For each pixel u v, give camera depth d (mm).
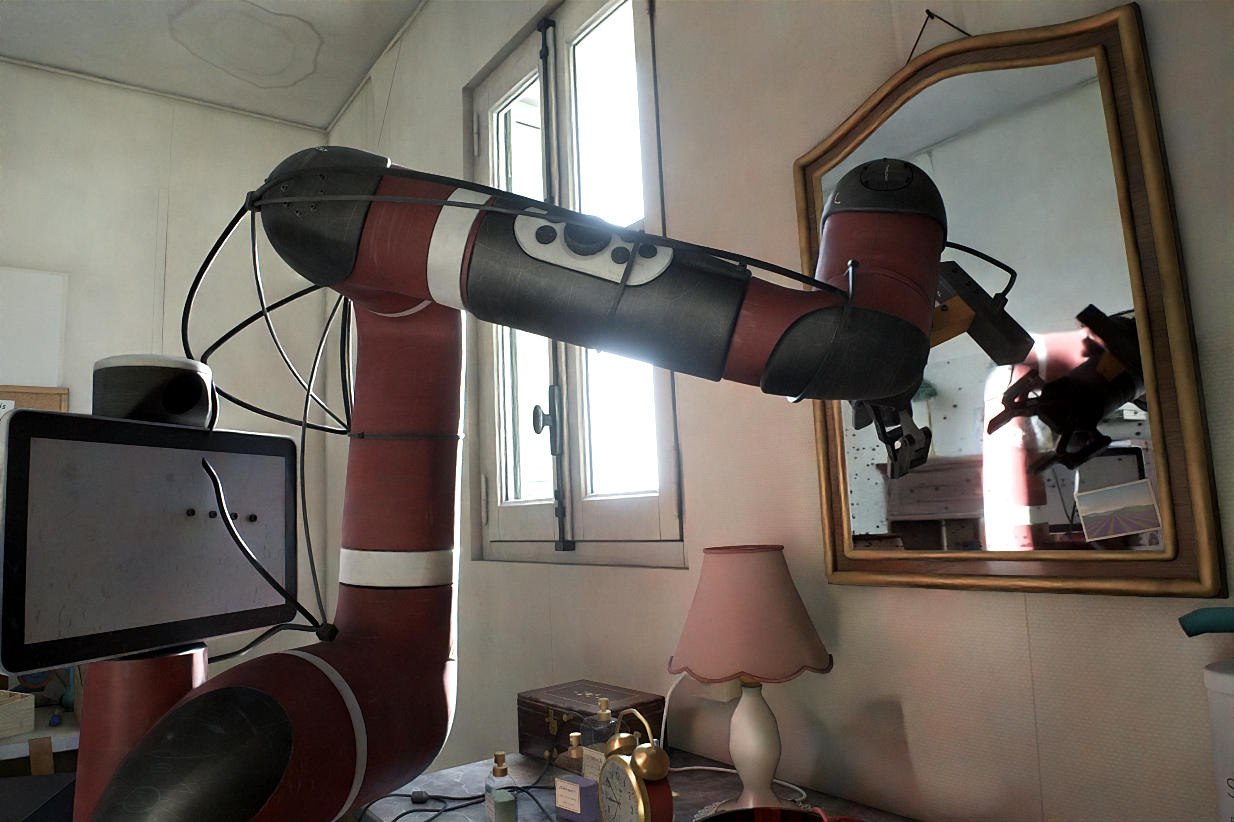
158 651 547
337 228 539
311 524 2864
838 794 1046
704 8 1327
